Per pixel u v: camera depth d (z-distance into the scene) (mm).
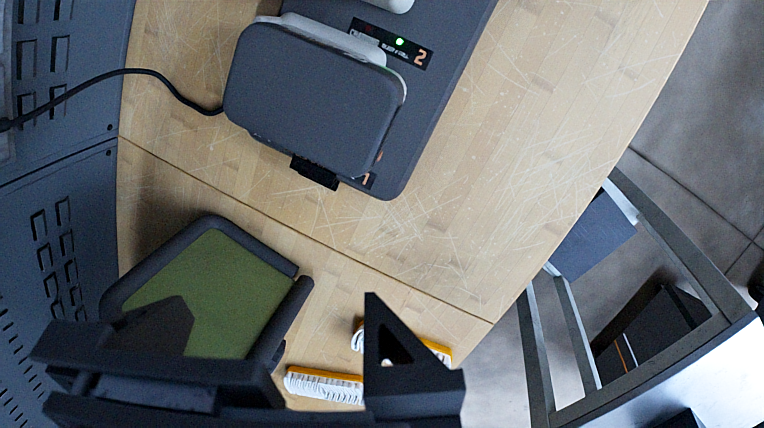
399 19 264
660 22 244
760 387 367
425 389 104
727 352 355
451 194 354
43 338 90
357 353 476
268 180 389
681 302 1070
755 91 929
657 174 1157
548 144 313
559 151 314
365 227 389
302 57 214
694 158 1095
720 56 925
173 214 441
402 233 383
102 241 456
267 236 421
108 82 348
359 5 265
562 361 1608
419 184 356
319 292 442
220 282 352
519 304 820
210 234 392
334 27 276
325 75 216
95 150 375
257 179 391
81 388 83
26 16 207
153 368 85
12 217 280
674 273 1297
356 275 418
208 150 389
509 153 325
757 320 326
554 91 293
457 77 278
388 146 310
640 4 243
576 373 1626
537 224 348
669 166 1133
